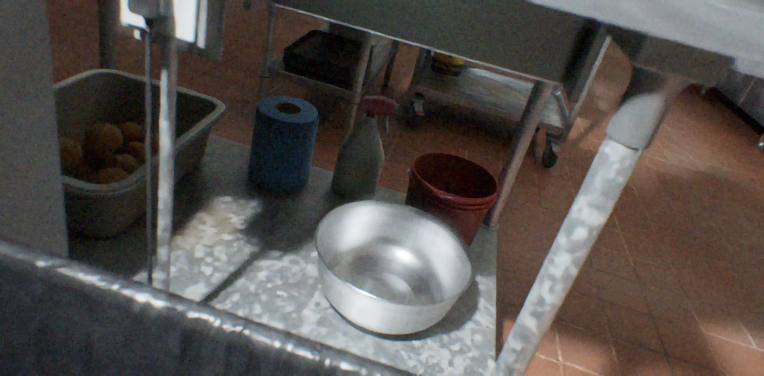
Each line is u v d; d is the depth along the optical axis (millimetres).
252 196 1219
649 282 1720
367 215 1092
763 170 3003
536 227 1867
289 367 426
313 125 1208
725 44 447
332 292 903
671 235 2043
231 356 434
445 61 2481
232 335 425
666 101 520
